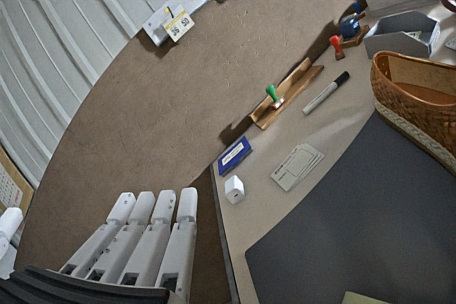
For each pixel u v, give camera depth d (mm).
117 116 387
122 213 95
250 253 176
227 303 739
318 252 126
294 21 441
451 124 60
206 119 452
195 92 427
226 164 370
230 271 176
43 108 409
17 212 53
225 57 423
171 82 405
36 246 381
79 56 408
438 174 79
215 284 659
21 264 364
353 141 183
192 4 354
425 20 157
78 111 351
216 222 552
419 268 56
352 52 336
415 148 110
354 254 101
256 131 417
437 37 138
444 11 146
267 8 413
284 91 428
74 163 377
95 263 52
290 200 198
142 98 395
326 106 279
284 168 245
